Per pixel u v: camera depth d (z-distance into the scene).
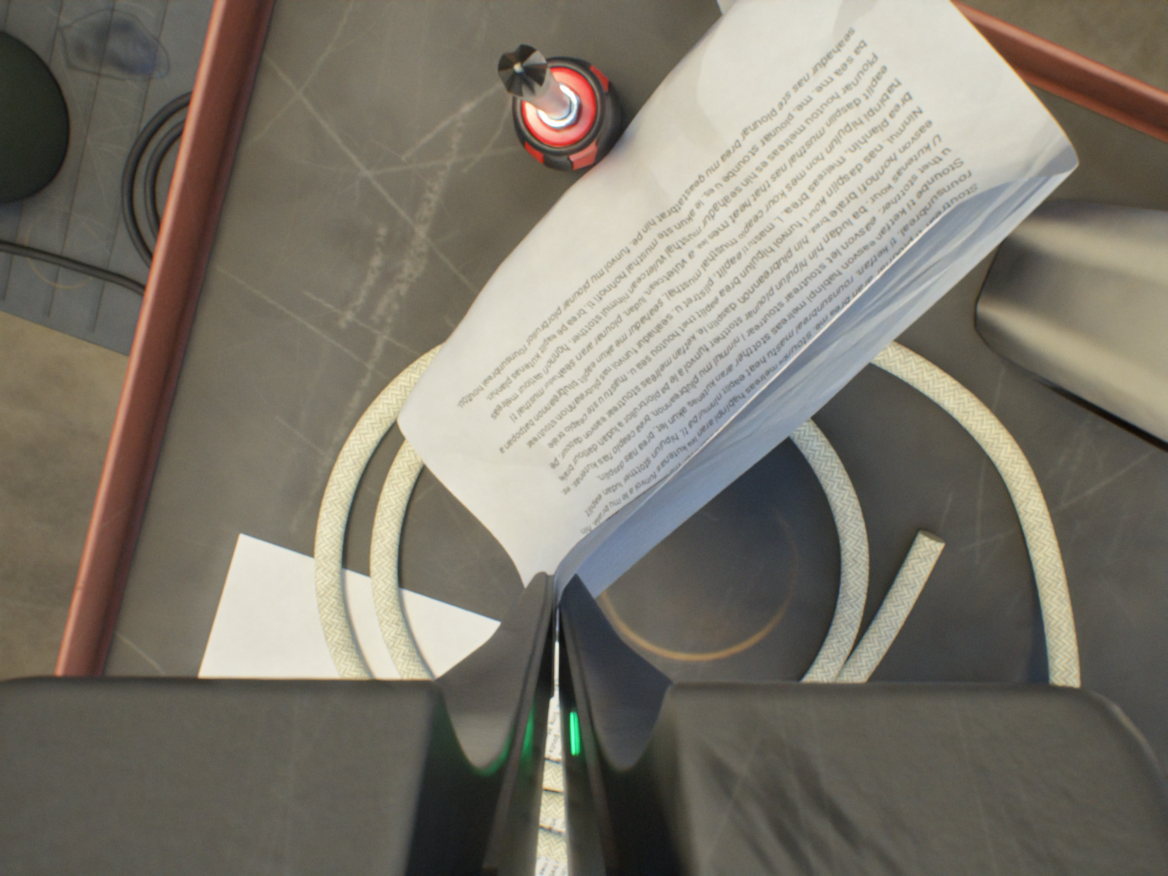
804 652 0.392
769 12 0.261
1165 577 0.381
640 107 0.329
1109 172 0.334
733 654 0.393
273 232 0.342
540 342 0.298
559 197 0.338
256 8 0.315
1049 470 0.368
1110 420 0.277
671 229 0.275
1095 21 1.126
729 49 0.267
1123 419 0.273
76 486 1.314
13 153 0.981
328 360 0.356
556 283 0.293
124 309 1.138
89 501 1.321
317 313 0.351
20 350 1.256
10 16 1.040
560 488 0.311
